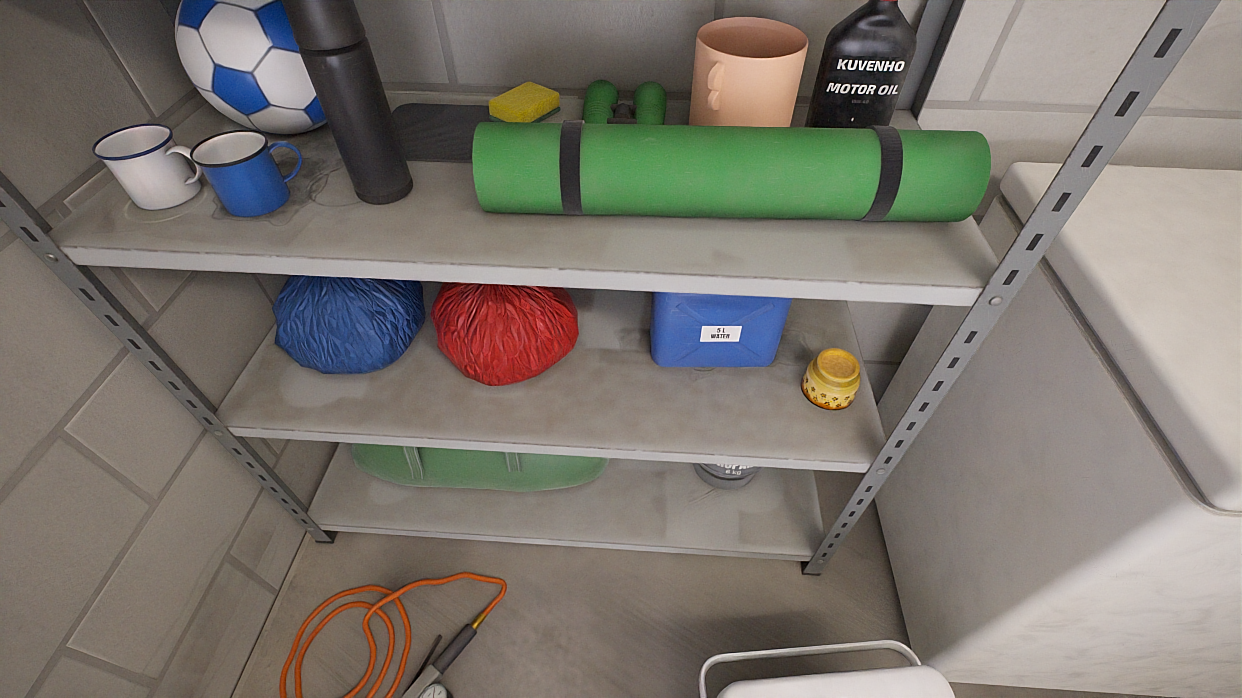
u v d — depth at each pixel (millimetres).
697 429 1004
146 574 943
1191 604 769
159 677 981
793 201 688
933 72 884
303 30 605
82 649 840
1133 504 669
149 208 751
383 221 742
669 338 1025
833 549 1217
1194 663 961
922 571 1159
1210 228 814
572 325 1061
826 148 667
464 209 760
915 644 1172
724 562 1348
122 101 860
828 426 1009
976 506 984
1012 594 877
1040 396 838
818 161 665
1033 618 851
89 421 833
